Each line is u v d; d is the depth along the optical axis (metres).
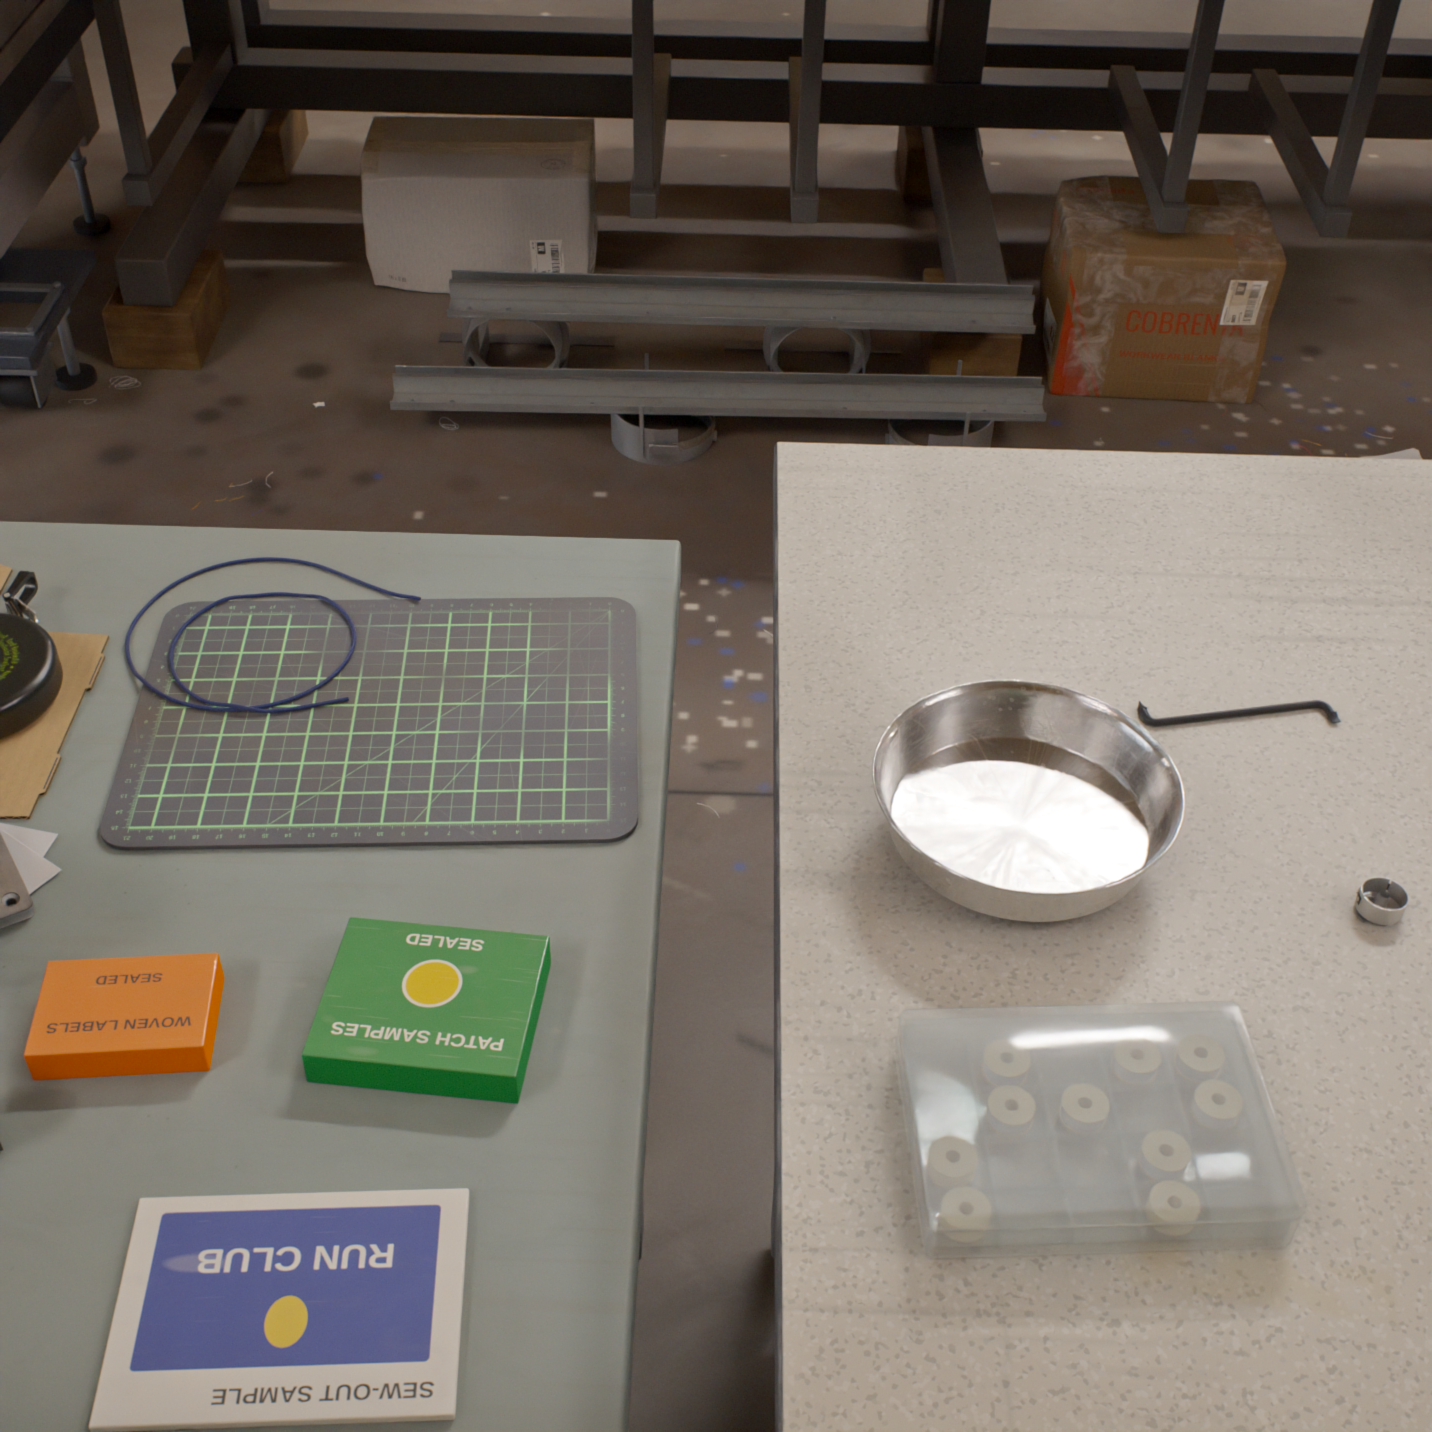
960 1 3.025
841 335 2.978
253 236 3.206
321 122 3.576
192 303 2.820
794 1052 0.792
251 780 1.026
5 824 0.996
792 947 0.838
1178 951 0.840
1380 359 2.949
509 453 2.697
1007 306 2.690
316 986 0.918
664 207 3.320
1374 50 2.536
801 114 2.618
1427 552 1.081
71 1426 0.741
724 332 2.979
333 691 1.086
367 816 1.006
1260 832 0.900
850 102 3.146
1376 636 1.020
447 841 0.993
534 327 2.981
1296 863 0.884
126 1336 0.767
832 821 0.901
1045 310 2.889
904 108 3.151
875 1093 0.776
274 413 2.769
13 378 2.700
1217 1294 0.707
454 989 0.890
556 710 1.076
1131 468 1.144
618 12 4.046
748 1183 1.746
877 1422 0.665
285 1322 0.773
